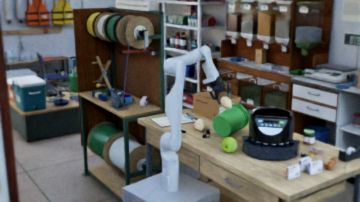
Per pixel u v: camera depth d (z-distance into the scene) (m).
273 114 2.675
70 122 5.452
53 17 7.952
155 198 2.370
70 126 5.462
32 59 7.838
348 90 3.939
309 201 2.298
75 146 5.058
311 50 4.949
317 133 4.483
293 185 2.164
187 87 6.939
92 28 3.809
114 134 3.906
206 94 3.445
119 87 4.215
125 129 3.393
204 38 6.624
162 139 2.394
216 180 2.569
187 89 6.947
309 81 4.305
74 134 5.463
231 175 2.444
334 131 4.842
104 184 3.975
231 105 2.650
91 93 4.072
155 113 3.527
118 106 3.550
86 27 3.944
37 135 5.238
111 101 3.794
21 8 7.579
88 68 4.117
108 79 3.888
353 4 4.465
